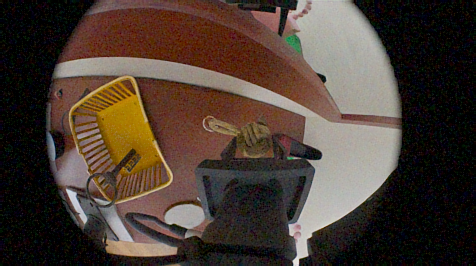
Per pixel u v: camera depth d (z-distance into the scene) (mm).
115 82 99
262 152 159
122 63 115
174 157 221
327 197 320
